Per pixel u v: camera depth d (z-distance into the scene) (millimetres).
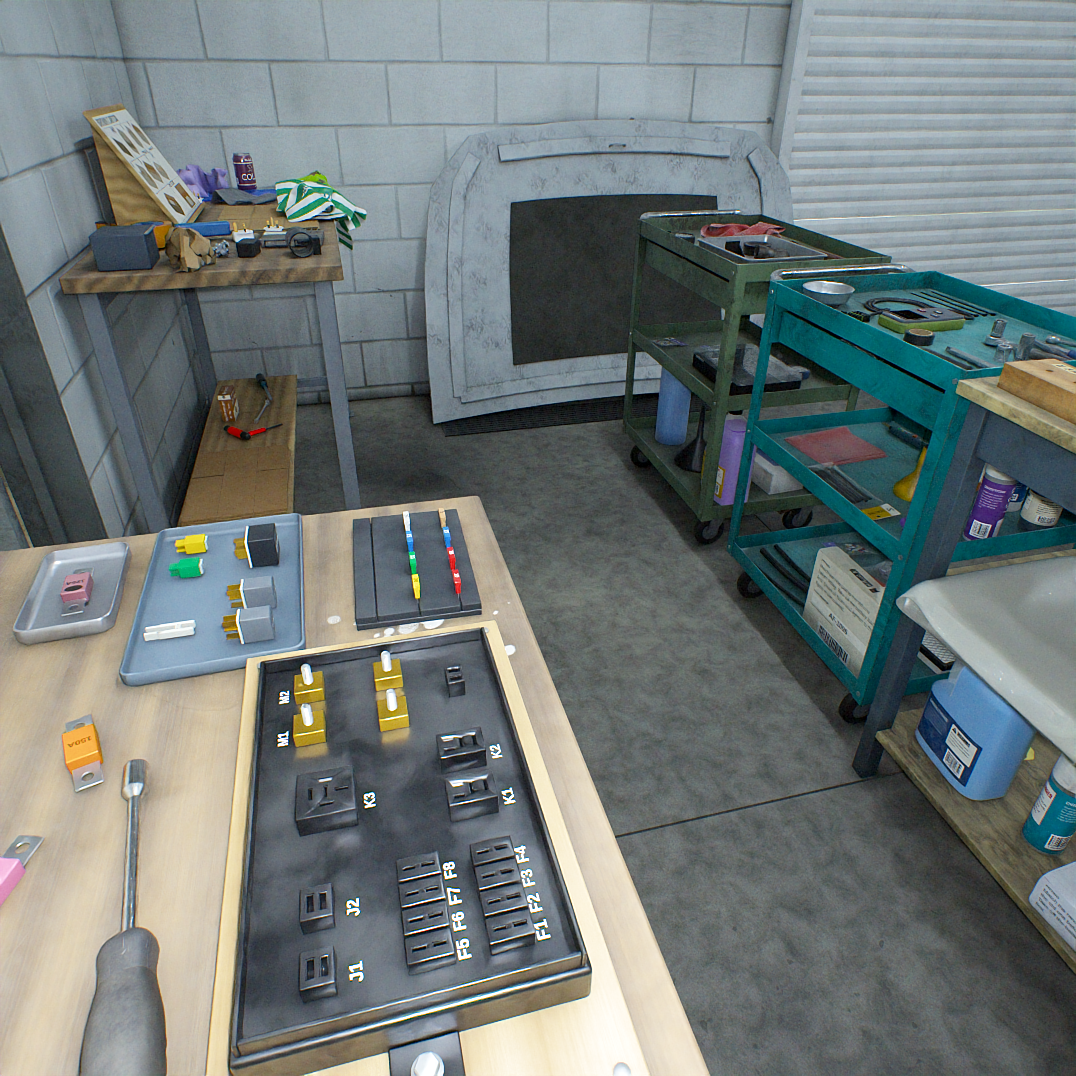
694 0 2883
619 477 2744
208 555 699
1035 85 3350
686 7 2888
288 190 2264
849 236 3479
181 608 631
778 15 2984
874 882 1384
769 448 1819
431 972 346
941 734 1407
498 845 392
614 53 2906
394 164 2908
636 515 2512
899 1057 1139
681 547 2346
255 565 679
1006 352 1359
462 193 2902
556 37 2829
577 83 2927
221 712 533
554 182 3013
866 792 1556
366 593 633
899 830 1479
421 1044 337
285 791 431
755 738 1679
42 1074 341
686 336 2629
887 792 1556
